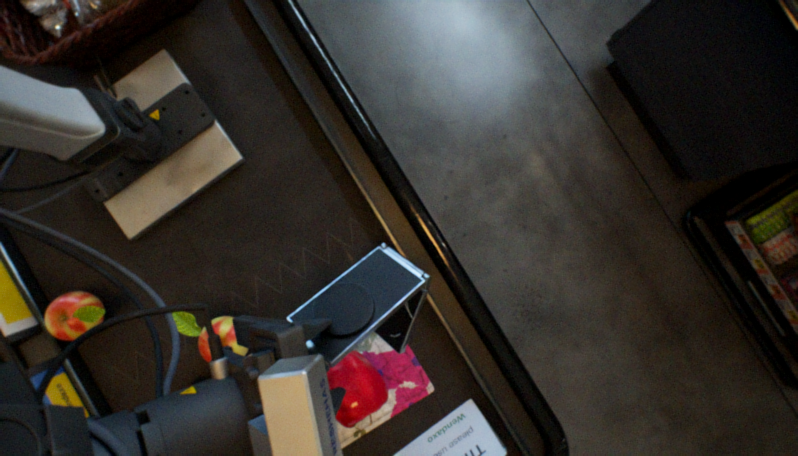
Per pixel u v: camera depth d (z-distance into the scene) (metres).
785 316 1.342
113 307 0.624
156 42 0.641
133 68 0.640
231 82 0.638
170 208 0.612
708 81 1.148
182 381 0.619
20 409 0.176
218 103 0.637
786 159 1.073
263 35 0.656
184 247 0.627
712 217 1.377
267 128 0.635
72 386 0.601
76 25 0.637
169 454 0.229
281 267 0.626
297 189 0.631
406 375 0.614
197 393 0.255
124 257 0.627
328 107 0.636
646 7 1.196
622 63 1.395
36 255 0.628
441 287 0.624
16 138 0.362
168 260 0.627
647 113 1.448
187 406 0.246
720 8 1.013
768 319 1.417
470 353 0.619
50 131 0.385
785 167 1.372
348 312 0.382
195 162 0.615
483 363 0.619
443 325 0.598
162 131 0.607
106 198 0.605
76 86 0.443
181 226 0.629
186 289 0.625
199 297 0.624
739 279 1.431
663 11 1.154
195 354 0.620
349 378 0.547
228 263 0.626
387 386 0.613
